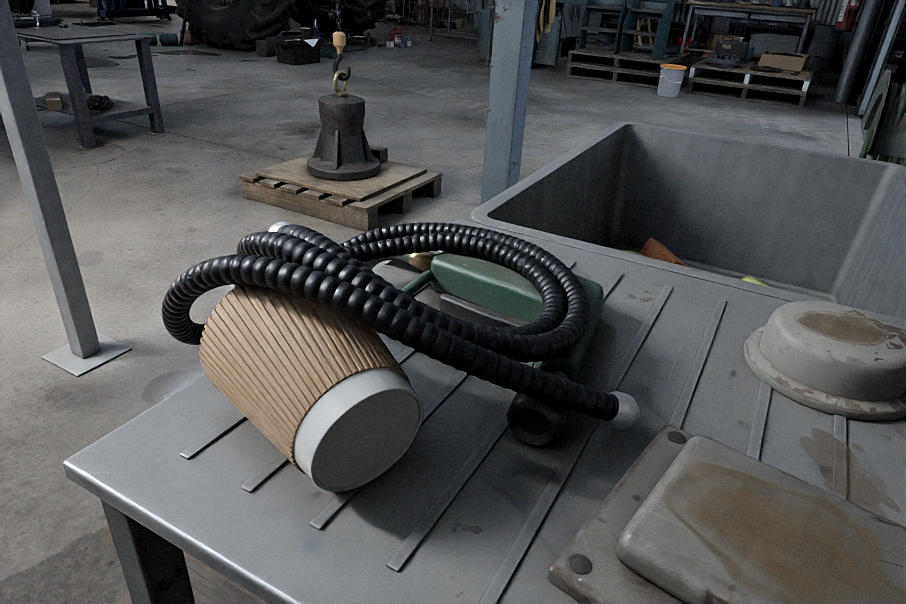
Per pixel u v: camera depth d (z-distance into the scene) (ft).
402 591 0.988
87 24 30.316
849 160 3.616
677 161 4.076
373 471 1.182
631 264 2.140
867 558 0.952
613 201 4.303
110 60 22.021
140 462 1.203
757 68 21.273
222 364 1.165
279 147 13.389
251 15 24.090
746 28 33.052
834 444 1.346
